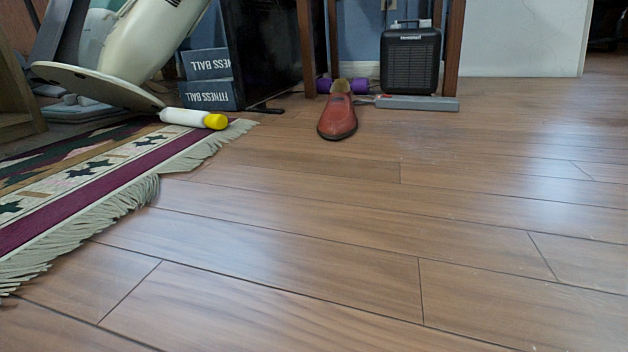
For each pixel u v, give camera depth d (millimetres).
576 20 934
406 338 167
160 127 568
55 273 225
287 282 209
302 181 351
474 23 1024
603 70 1084
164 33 646
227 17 529
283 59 749
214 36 1273
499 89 825
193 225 276
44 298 203
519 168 362
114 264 232
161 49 641
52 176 369
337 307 188
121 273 222
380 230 259
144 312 190
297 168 386
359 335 170
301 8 712
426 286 201
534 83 891
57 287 212
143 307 193
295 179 357
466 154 408
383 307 187
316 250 238
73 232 261
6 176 374
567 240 239
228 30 538
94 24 717
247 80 594
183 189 343
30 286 214
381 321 178
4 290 200
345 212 287
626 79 897
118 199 311
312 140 485
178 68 1382
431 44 690
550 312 179
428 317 179
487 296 192
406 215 279
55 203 305
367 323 177
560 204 287
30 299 203
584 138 449
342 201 306
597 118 541
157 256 238
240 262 229
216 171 386
